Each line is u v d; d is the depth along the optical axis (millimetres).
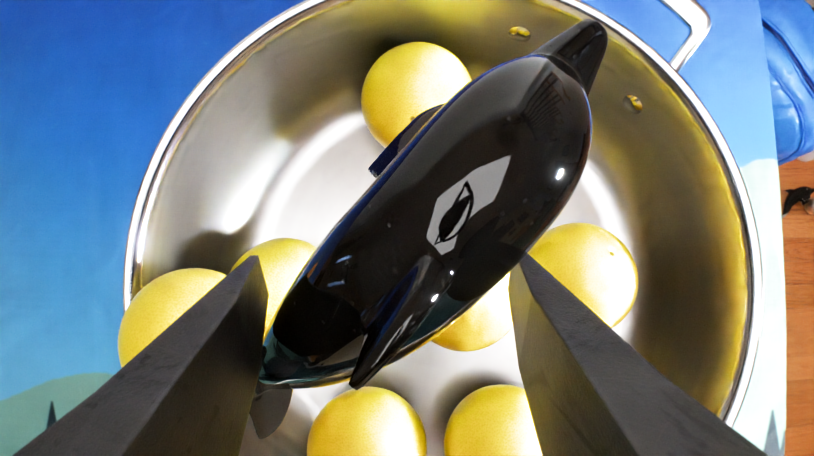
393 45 295
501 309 254
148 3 329
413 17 277
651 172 295
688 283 284
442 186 71
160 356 68
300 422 301
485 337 259
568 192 77
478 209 71
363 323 75
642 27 332
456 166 71
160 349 70
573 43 84
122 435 56
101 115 322
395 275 72
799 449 1115
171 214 258
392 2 263
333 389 307
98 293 312
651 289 305
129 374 65
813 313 1143
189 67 325
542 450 83
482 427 251
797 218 1162
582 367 65
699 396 256
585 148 78
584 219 318
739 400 237
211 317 77
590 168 318
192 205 274
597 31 85
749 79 331
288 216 315
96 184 318
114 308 311
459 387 308
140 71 324
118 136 321
